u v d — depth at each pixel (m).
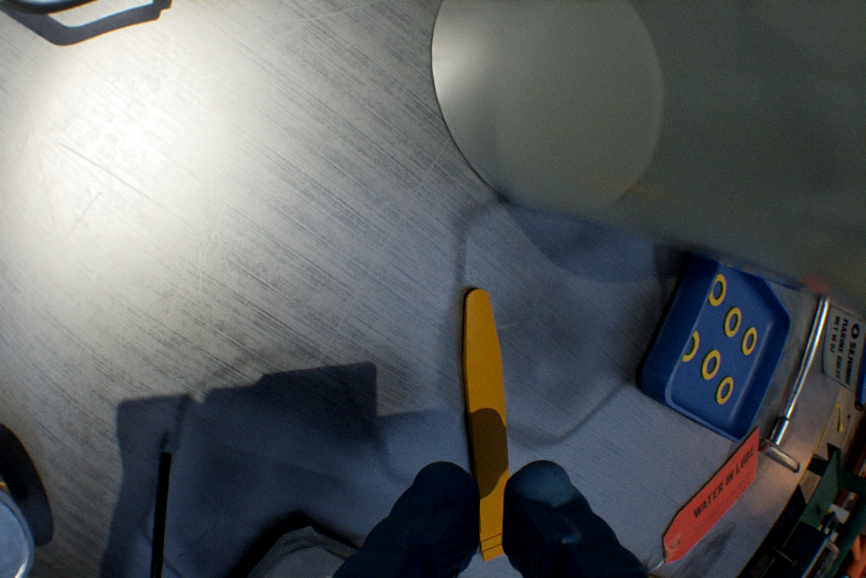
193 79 0.147
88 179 0.139
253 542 0.186
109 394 0.155
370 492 0.201
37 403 0.141
